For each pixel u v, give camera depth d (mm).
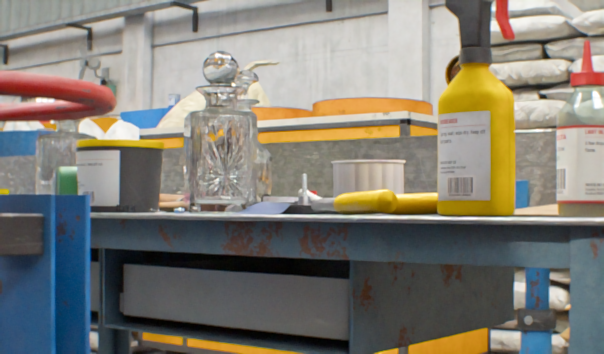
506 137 929
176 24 8670
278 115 4935
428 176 2641
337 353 1067
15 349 915
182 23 8623
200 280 1216
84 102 819
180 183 3225
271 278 1144
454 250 909
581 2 5380
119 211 1218
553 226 848
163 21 8777
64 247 936
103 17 8935
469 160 936
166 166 3269
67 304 932
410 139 2679
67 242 933
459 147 945
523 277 5531
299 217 998
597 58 5179
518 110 5467
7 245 851
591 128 870
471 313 1279
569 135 881
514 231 871
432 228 924
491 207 924
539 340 2530
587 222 807
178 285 1240
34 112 883
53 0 10255
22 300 908
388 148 2723
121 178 1247
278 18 7932
